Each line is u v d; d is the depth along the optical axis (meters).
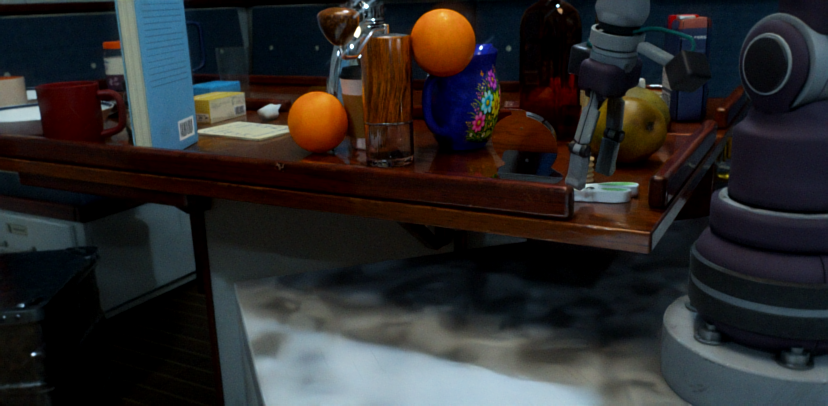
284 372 0.643
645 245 0.618
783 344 0.535
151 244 2.377
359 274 0.866
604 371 0.626
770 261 0.528
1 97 1.262
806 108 0.514
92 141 0.944
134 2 0.891
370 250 1.358
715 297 0.559
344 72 0.959
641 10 0.619
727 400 0.544
